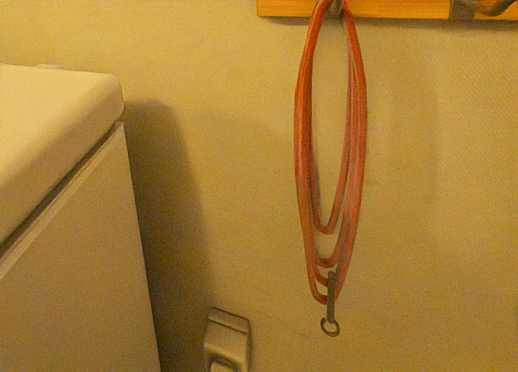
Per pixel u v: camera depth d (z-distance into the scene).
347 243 0.278
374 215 0.323
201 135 0.371
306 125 0.275
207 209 0.398
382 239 0.327
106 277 0.247
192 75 0.353
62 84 0.254
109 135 0.265
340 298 0.365
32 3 0.407
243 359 0.384
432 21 0.260
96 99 0.237
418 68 0.273
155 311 0.489
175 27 0.344
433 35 0.263
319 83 0.306
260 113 0.337
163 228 0.434
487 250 0.294
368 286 0.348
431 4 0.244
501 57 0.251
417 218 0.309
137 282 0.297
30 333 0.174
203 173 0.385
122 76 0.388
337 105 0.306
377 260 0.335
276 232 0.371
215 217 0.397
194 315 0.460
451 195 0.292
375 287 0.345
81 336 0.217
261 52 0.318
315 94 0.310
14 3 0.417
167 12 0.343
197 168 0.386
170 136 0.387
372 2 0.257
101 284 0.240
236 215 0.385
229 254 0.405
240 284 0.413
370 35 0.279
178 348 0.494
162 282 0.465
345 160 0.276
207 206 0.397
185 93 0.363
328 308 0.298
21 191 0.169
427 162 0.291
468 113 0.269
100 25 0.378
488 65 0.255
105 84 0.254
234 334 0.408
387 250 0.328
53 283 0.191
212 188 0.386
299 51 0.305
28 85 0.256
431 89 0.274
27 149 0.177
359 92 0.247
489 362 0.323
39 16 0.408
